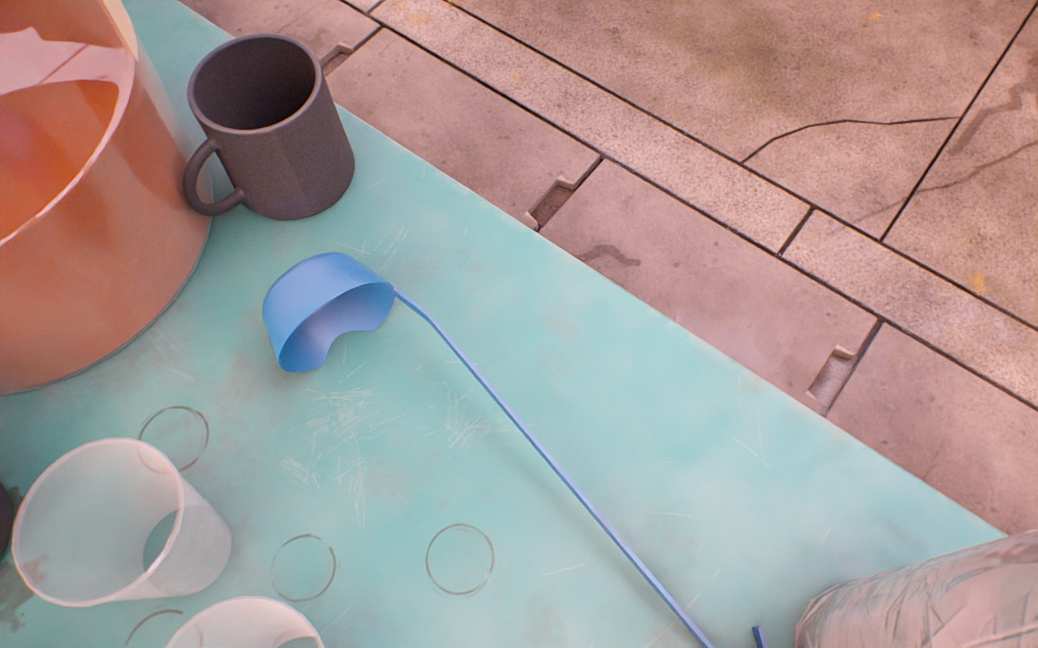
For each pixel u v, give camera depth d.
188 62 0.582
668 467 0.433
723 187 1.430
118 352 0.469
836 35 1.611
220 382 0.459
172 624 0.396
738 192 1.425
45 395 0.456
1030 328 1.289
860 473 0.430
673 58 1.584
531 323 0.476
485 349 0.468
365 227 0.511
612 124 1.504
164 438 0.443
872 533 0.415
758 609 0.397
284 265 0.497
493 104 1.530
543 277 0.492
